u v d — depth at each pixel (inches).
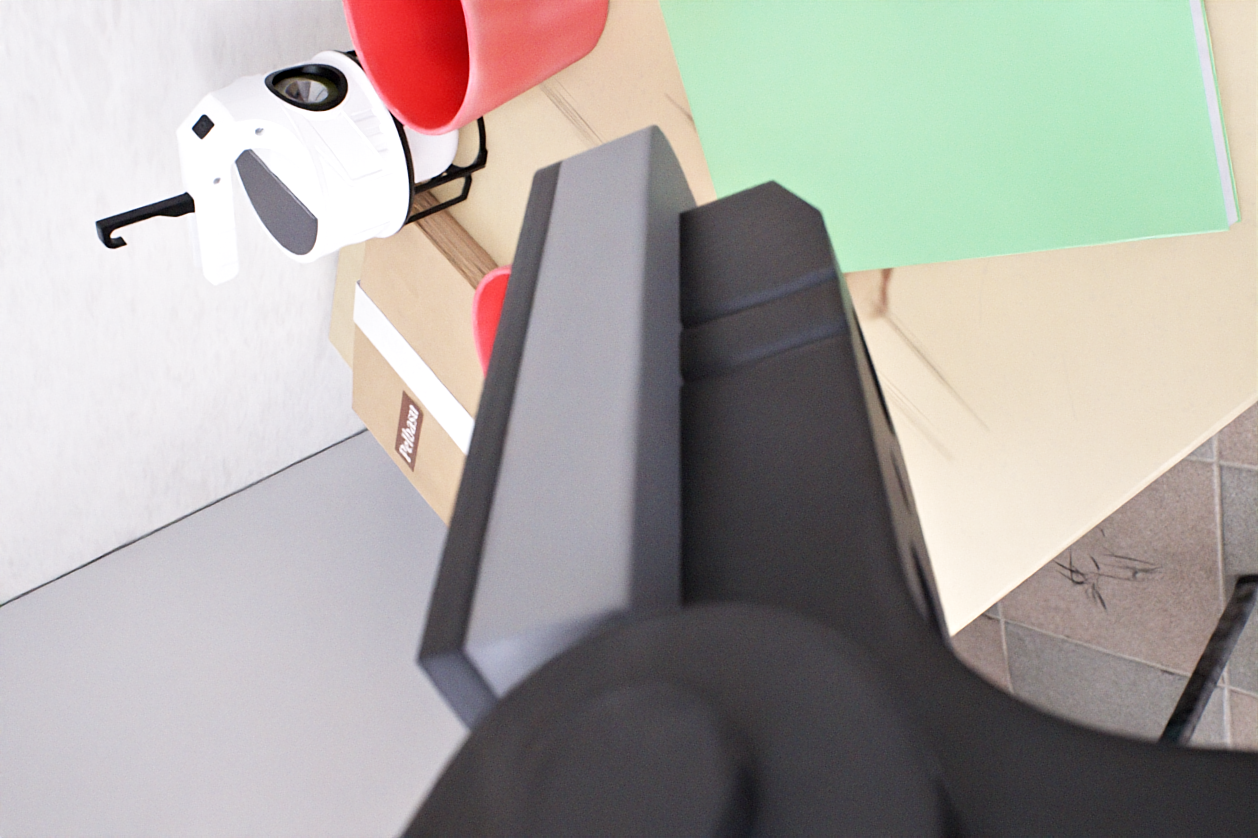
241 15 26.04
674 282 1.98
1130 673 62.51
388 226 25.76
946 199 17.26
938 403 19.57
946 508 20.44
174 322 33.16
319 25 27.86
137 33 24.57
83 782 36.35
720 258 2.03
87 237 28.26
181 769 37.40
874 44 17.10
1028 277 17.20
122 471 37.45
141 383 34.40
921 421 20.03
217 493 42.88
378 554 43.72
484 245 28.73
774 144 19.43
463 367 29.87
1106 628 62.48
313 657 40.75
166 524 42.15
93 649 38.74
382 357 33.49
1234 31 13.66
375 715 40.21
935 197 17.40
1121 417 16.98
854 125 17.99
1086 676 64.98
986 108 16.13
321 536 43.47
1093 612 62.71
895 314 19.47
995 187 16.54
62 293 29.21
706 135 20.58
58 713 37.29
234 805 37.24
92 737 37.17
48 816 35.53
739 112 19.74
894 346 19.79
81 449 35.00
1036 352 17.64
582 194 2.11
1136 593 60.02
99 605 39.63
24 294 28.35
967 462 19.62
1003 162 16.28
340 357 41.04
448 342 29.91
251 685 39.57
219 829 36.71
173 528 41.97
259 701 39.34
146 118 26.56
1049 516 18.76
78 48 23.89
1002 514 19.51
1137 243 15.67
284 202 24.96
